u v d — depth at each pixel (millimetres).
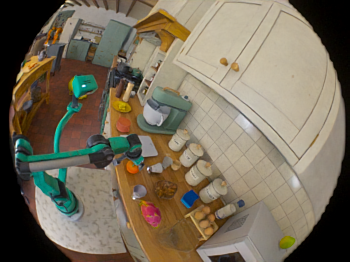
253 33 311
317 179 229
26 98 595
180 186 613
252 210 409
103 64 3835
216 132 787
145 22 916
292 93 232
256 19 280
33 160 78
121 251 252
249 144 601
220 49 454
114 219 365
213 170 765
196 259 278
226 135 726
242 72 368
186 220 449
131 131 749
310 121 180
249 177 567
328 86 98
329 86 93
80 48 2777
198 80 956
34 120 788
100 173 502
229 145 702
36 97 750
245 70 365
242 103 369
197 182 637
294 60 206
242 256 172
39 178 106
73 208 228
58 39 1815
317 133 156
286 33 195
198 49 564
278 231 260
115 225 344
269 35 262
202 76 521
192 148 725
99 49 3285
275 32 235
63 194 180
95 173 483
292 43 190
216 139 781
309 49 131
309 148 176
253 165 563
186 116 1027
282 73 254
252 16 296
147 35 1067
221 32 446
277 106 277
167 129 954
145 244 277
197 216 419
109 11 2539
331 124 105
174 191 496
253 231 241
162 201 482
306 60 163
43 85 1234
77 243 156
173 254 278
